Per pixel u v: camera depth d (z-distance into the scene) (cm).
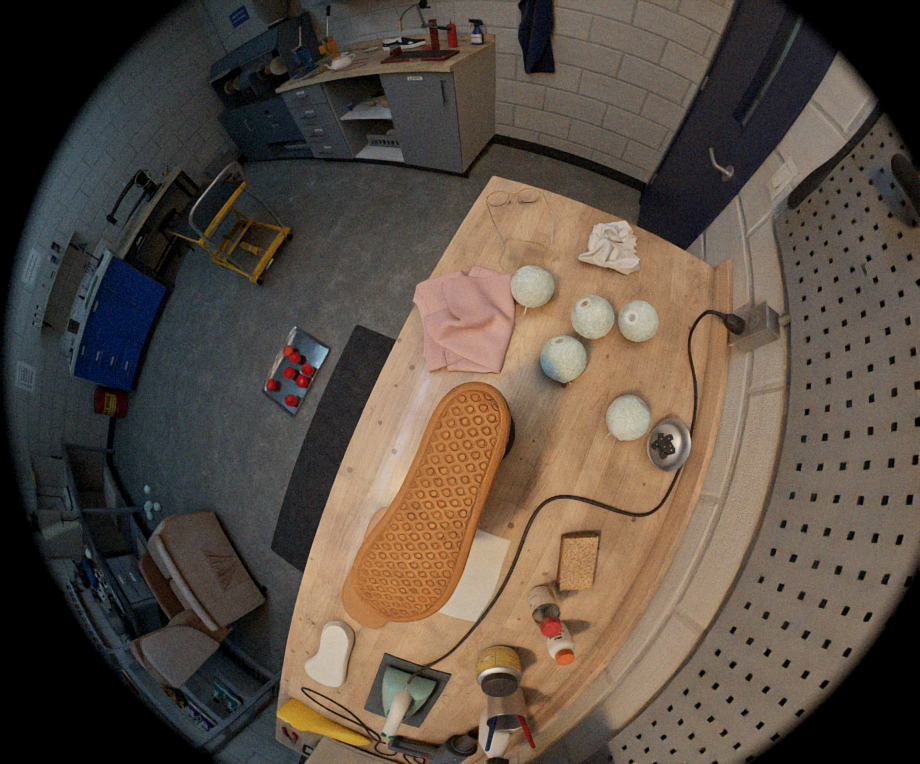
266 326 154.5
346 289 157.7
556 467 48.6
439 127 130.4
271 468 134.6
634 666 27.6
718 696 9.2
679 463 45.0
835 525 11.0
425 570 23.9
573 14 65.2
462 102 115.3
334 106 124.6
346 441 137.6
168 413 142.5
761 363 36.7
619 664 31.0
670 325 54.1
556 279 56.7
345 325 152.5
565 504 47.1
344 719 31.1
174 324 160.3
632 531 45.2
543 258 57.9
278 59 89.3
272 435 139.0
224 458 135.5
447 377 52.7
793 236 28.2
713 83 56.6
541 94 129.9
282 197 182.4
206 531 104.4
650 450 47.9
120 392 137.9
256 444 137.8
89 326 77.9
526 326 54.5
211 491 130.0
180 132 106.0
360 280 158.7
